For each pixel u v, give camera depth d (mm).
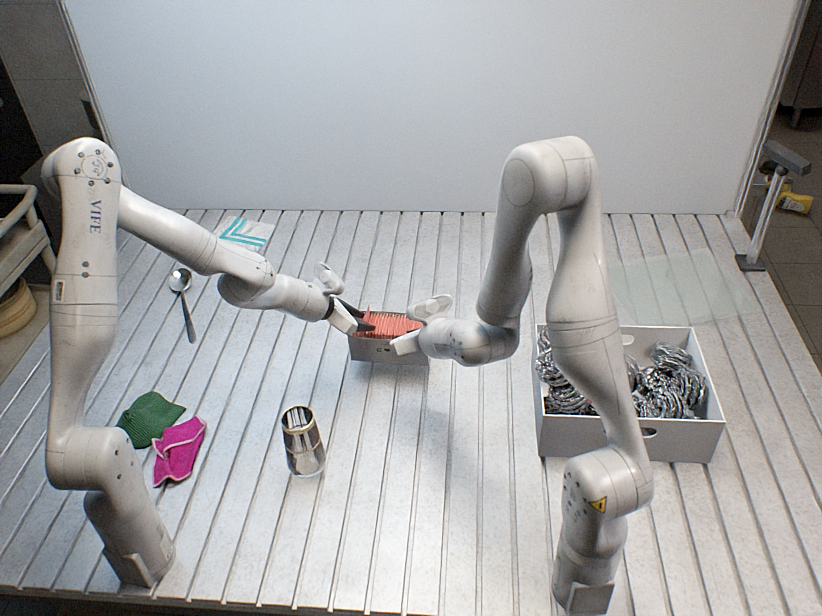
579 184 839
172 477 1287
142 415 1389
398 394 1451
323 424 1395
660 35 1625
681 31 1615
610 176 1875
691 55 1648
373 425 1387
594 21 1618
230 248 1144
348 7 1650
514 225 876
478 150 1862
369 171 1935
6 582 1159
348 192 1987
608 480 878
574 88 1727
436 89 1762
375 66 1738
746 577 1106
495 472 1285
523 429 1361
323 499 1257
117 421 1428
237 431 1392
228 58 1761
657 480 1255
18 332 2270
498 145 1847
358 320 1362
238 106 1844
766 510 1197
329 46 1716
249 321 1657
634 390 1334
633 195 1906
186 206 2072
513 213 868
